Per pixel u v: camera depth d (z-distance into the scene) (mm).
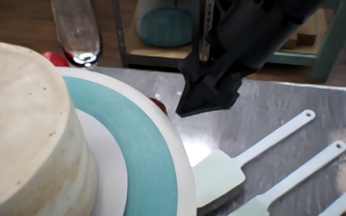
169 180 308
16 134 214
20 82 242
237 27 305
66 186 230
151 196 299
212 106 339
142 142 333
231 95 302
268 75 1911
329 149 513
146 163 319
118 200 293
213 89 278
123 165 314
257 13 290
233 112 564
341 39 1653
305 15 285
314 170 490
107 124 347
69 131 225
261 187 482
